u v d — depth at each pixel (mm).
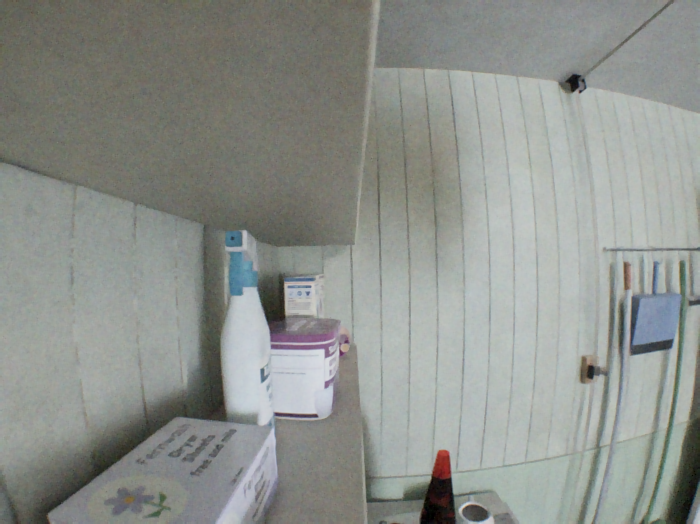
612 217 980
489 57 909
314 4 77
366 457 997
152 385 328
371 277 1005
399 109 1009
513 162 995
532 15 686
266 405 346
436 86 1007
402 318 1000
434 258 1000
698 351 956
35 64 78
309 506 265
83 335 231
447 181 1001
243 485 209
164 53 91
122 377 278
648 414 961
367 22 85
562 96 992
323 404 458
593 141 986
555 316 984
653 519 945
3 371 149
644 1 525
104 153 168
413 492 988
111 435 248
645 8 546
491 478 981
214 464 223
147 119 136
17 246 168
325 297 1008
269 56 100
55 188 201
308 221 492
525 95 996
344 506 265
